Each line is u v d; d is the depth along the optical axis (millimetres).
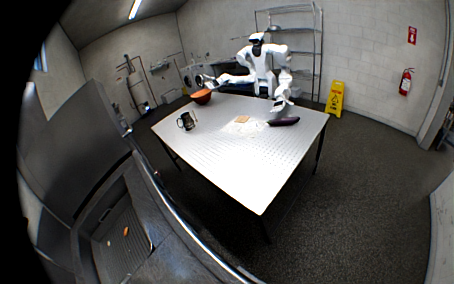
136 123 3290
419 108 1451
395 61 1323
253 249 1002
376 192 1217
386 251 781
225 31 2618
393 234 866
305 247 976
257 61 1177
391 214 1008
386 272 648
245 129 931
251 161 724
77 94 195
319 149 1227
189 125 988
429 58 836
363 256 819
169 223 294
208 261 233
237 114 1103
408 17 653
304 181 1182
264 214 595
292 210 1226
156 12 1984
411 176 1249
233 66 2589
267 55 1115
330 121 2197
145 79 3181
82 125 269
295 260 910
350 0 1050
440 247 448
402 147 1630
